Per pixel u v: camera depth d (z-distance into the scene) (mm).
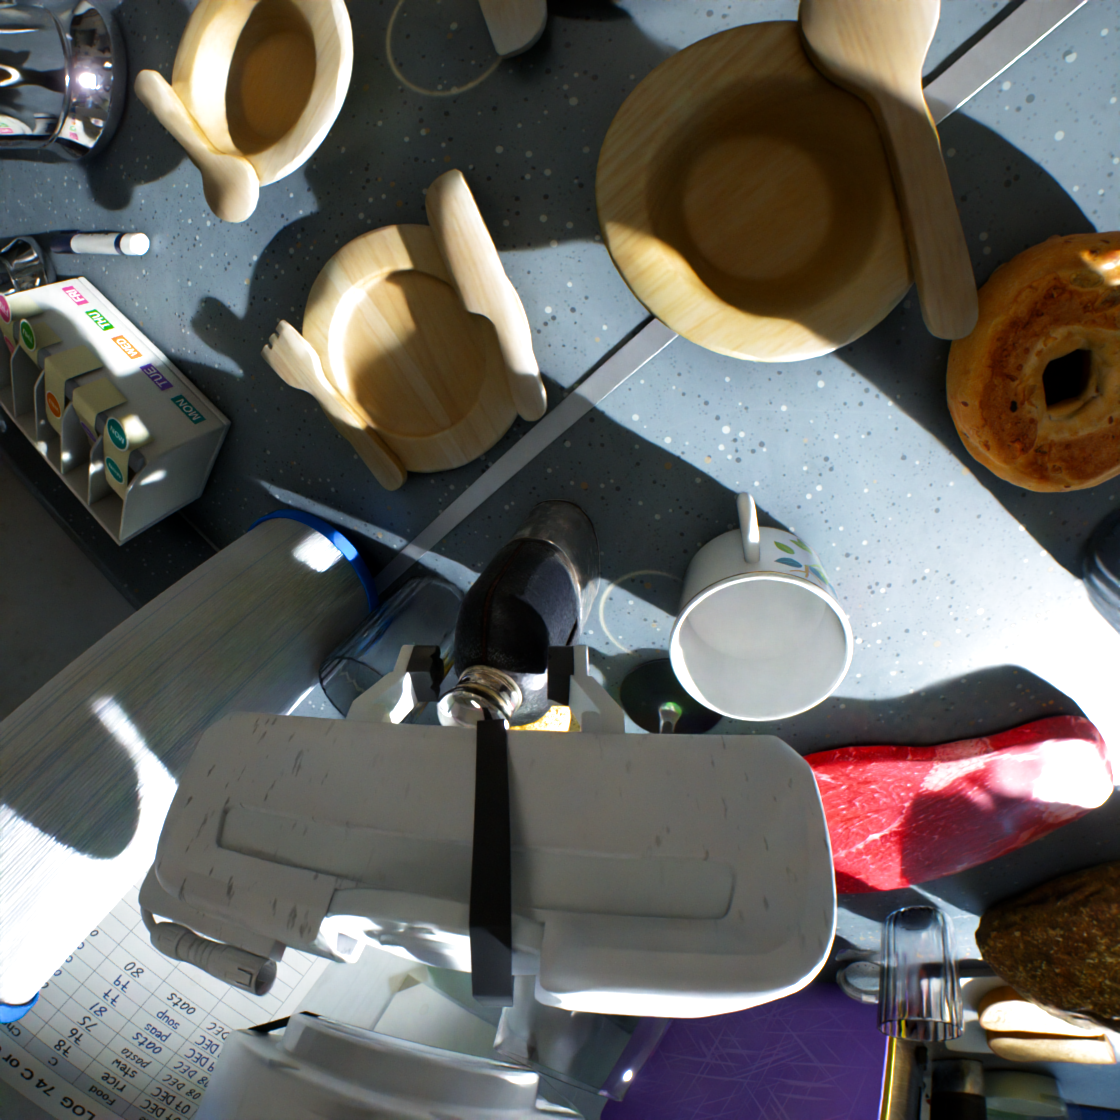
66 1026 254
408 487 281
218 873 124
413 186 157
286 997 343
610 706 138
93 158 204
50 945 170
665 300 124
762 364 135
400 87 123
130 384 280
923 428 106
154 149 186
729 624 211
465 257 158
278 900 114
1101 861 104
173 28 123
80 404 260
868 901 249
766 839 87
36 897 164
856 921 268
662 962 71
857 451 130
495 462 238
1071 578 85
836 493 145
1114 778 91
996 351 64
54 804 179
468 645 187
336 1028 95
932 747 161
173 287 260
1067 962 101
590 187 125
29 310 248
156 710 218
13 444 367
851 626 171
